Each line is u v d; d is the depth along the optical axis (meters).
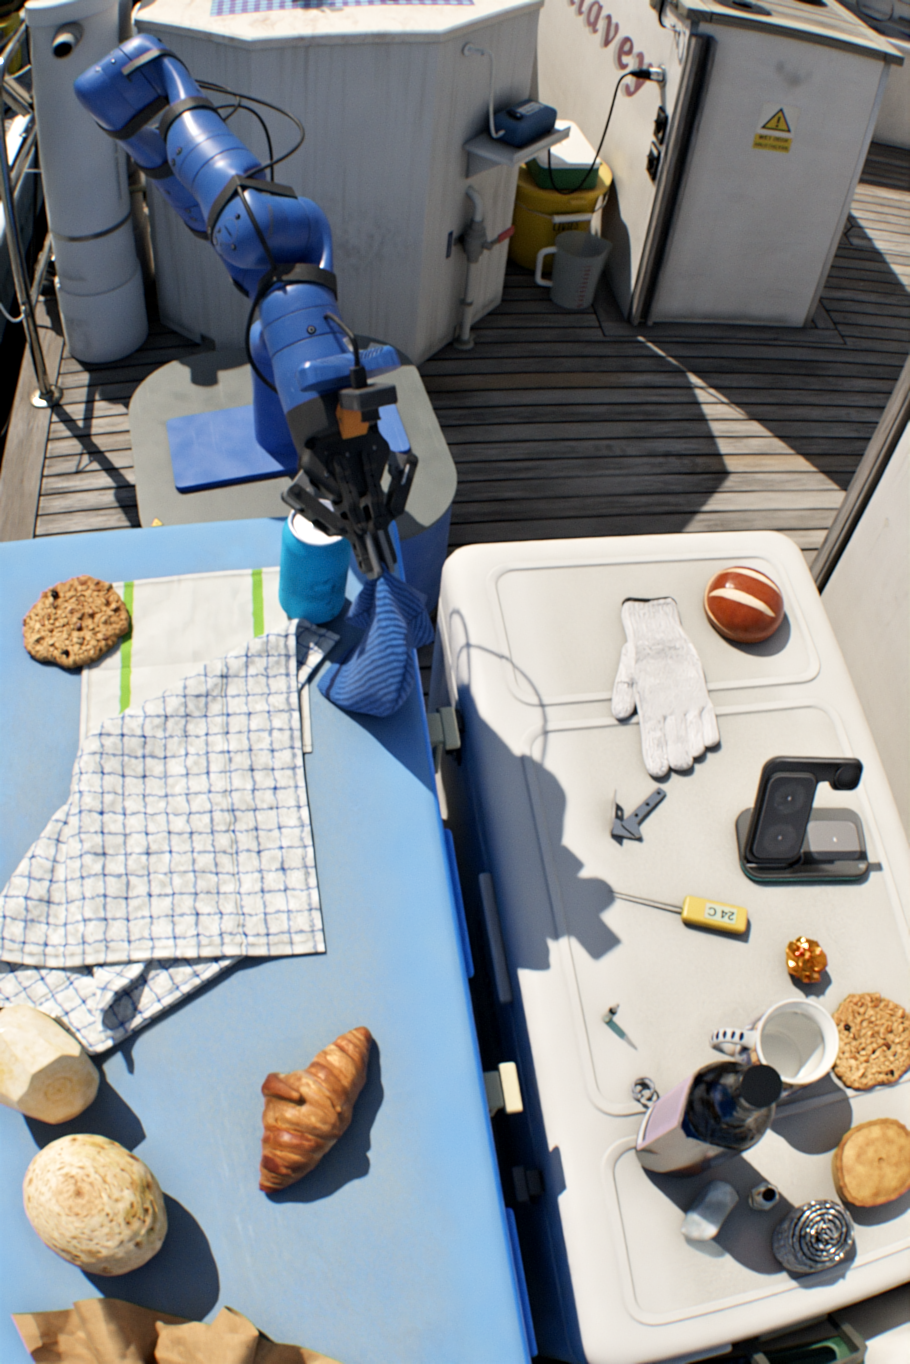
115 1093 0.813
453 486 1.577
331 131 1.656
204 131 0.907
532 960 1.076
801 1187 0.951
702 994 1.064
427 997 0.885
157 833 0.927
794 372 2.266
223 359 1.700
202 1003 0.865
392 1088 0.839
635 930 1.099
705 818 1.176
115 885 0.892
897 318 2.447
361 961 0.897
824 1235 0.884
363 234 1.856
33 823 0.939
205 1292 0.727
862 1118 0.993
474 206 1.914
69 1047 0.758
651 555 1.373
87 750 0.952
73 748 0.984
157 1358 0.659
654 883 1.129
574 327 2.275
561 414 2.115
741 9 1.648
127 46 0.933
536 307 2.304
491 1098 0.898
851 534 1.470
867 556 1.402
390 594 0.929
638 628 1.293
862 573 1.421
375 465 0.924
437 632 1.452
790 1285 0.887
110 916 0.877
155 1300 0.716
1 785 0.956
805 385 2.244
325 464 0.912
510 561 1.352
